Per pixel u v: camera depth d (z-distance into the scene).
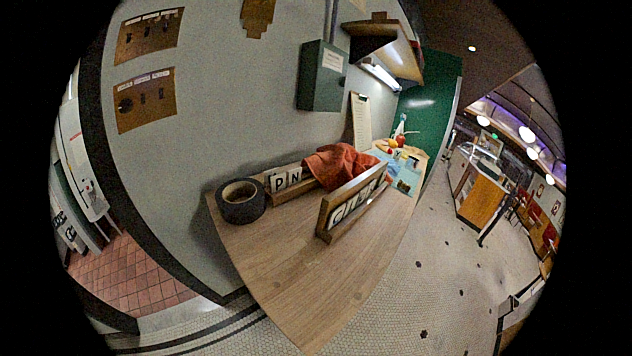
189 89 0.212
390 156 0.759
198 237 0.390
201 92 0.236
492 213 1.002
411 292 0.800
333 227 0.267
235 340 0.472
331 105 0.442
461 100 2.174
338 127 0.656
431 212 1.710
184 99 0.215
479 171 1.146
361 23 0.294
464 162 1.913
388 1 0.361
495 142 2.588
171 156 0.248
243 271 0.199
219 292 0.586
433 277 0.872
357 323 0.654
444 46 0.728
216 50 0.201
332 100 0.433
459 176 2.005
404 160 0.748
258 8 0.175
